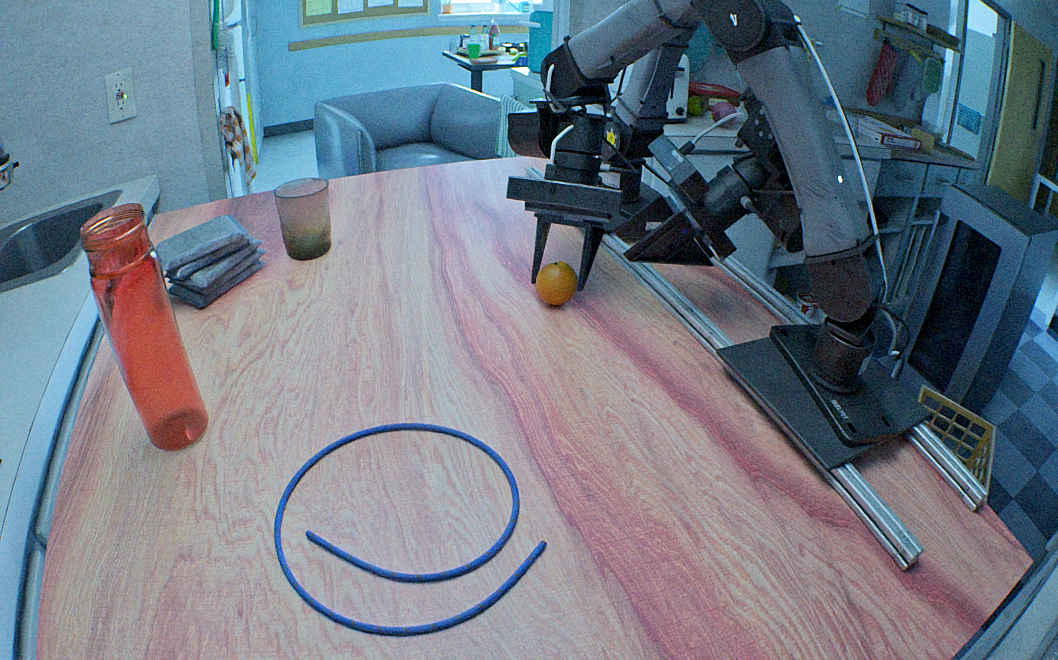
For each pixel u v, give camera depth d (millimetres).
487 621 371
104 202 939
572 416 546
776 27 419
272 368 588
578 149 660
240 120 1135
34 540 413
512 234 861
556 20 1576
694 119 1505
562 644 357
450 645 354
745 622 365
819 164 452
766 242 1653
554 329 662
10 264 840
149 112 973
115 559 370
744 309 714
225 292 714
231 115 1102
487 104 2354
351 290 720
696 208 597
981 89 3461
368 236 849
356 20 4276
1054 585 408
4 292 656
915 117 2173
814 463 491
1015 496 1462
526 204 677
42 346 545
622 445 516
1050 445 1653
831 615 361
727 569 405
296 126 4651
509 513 452
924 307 1719
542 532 437
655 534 436
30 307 619
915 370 1806
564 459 502
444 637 359
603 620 373
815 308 2139
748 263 1675
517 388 577
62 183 956
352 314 676
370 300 702
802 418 507
